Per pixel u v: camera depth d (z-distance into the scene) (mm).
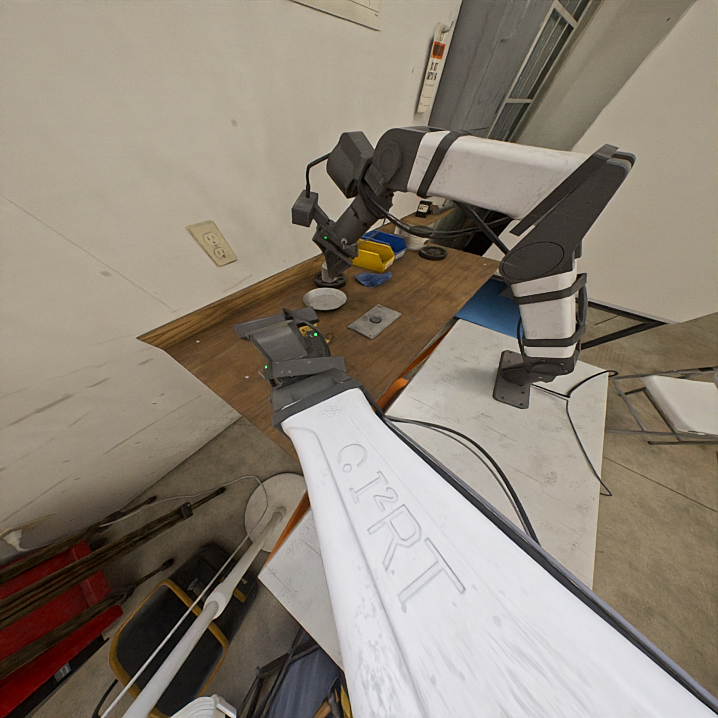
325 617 233
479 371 447
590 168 149
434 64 513
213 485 1006
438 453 342
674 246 686
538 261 214
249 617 751
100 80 234
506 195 199
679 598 790
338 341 536
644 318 903
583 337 1665
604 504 973
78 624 529
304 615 234
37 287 306
